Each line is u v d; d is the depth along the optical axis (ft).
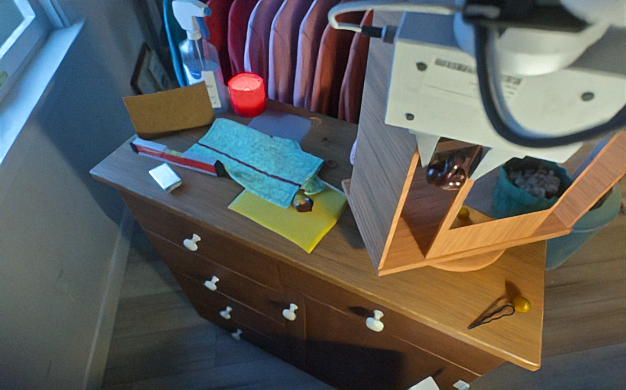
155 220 2.795
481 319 1.829
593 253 5.688
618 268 5.513
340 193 2.379
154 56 7.974
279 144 2.610
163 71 8.289
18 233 3.374
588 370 4.547
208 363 4.572
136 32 7.434
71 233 4.232
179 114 2.723
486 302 1.890
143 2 7.564
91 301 4.483
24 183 3.538
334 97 3.210
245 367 4.544
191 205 2.310
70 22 4.695
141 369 4.521
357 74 2.931
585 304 5.127
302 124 2.862
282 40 2.981
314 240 2.132
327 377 4.065
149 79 7.540
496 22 0.467
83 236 4.483
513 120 0.455
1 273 3.113
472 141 0.845
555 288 5.287
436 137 0.924
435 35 0.662
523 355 1.715
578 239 4.722
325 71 2.890
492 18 0.485
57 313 3.798
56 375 3.662
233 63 3.305
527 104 0.694
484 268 2.023
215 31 3.178
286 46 3.068
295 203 2.244
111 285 4.955
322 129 2.827
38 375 3.407
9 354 3.091
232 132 2.686
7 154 3.095
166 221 2.700
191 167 2.515
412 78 0.738
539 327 1.804
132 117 2.612
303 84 3.163
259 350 4.681
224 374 4.489
